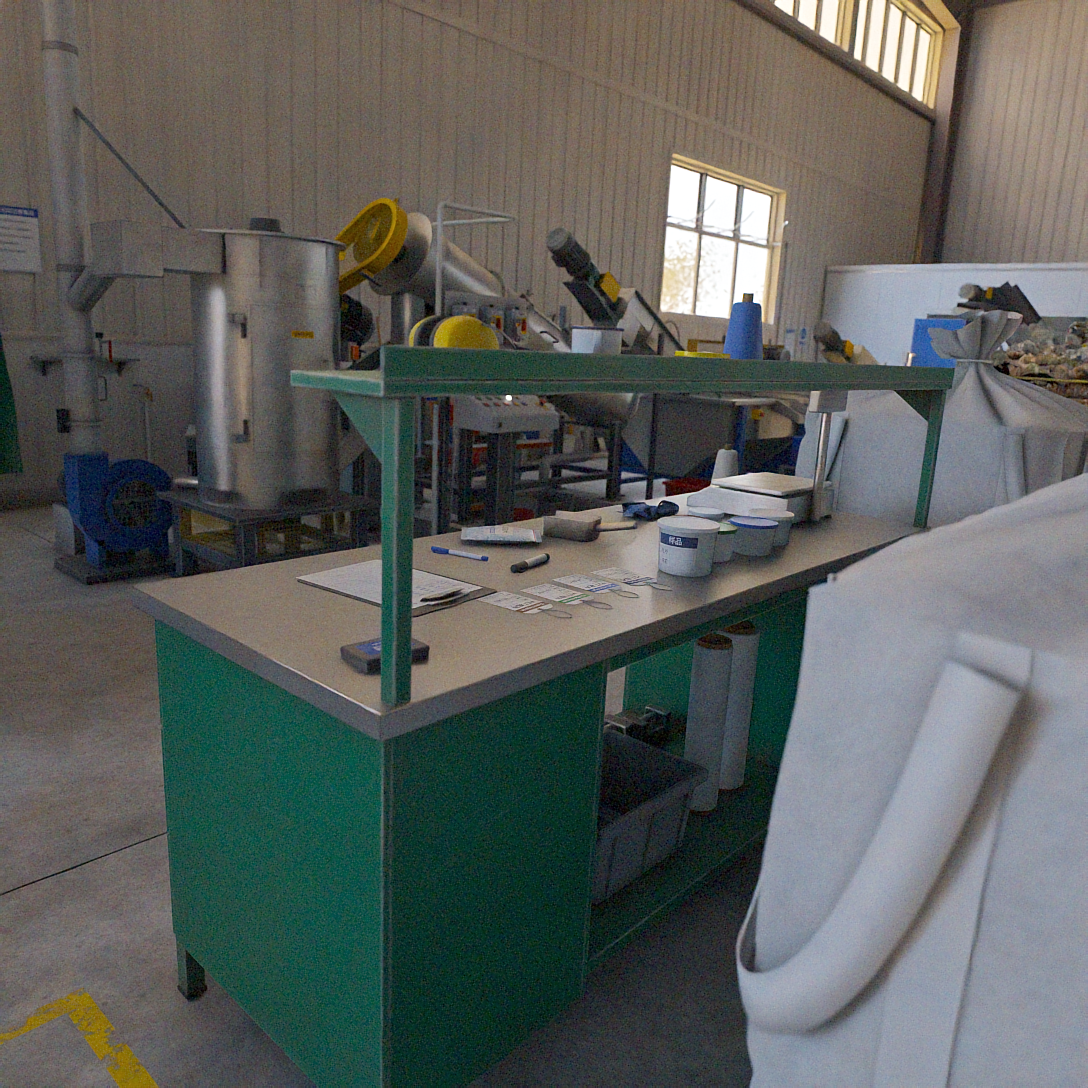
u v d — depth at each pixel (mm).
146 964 1835
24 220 5831
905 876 640
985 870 609
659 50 10300
